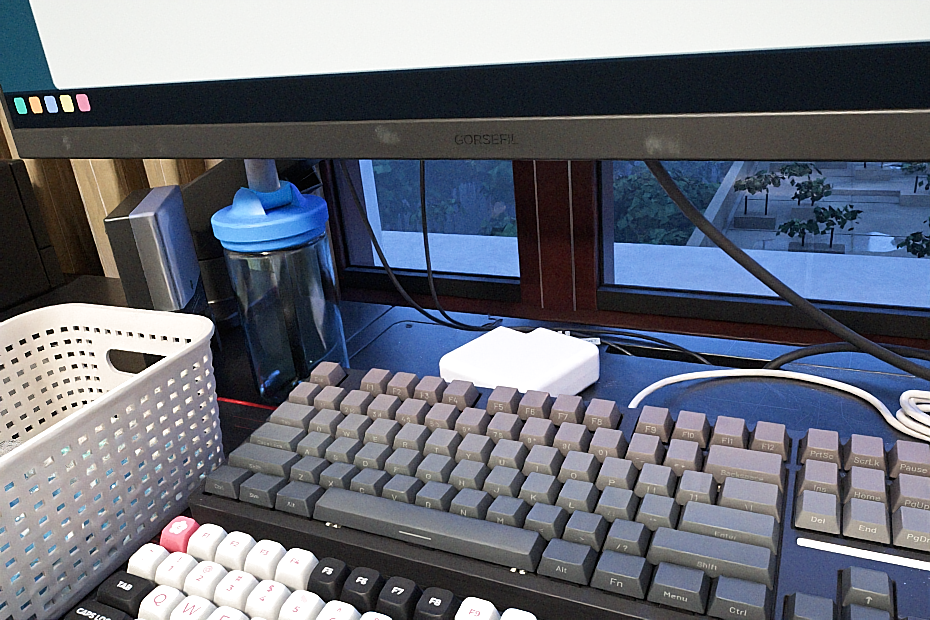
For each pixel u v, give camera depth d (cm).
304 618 30.0
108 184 83.0
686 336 58.5
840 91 28.6
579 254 81.5
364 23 36.0
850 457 34.6
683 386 51.4
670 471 35.4
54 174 90.3
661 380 50.1
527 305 86.8
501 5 32.8
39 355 47.3
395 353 60.5
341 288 98.6
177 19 40.7
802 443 36.6
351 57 37.0
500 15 33.0
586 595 30.9
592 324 82.7
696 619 29.1
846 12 27.5
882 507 31.7
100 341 47.2
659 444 37.2
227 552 34.0
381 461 39.6
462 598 33.6
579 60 32.3
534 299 86.1
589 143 33.5
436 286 91.6
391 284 94.4
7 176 77.6
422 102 36.4
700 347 56.6
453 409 41.8
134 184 89.6
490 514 34.6
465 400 43.0
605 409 40.0
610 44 31.5
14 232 78.9
